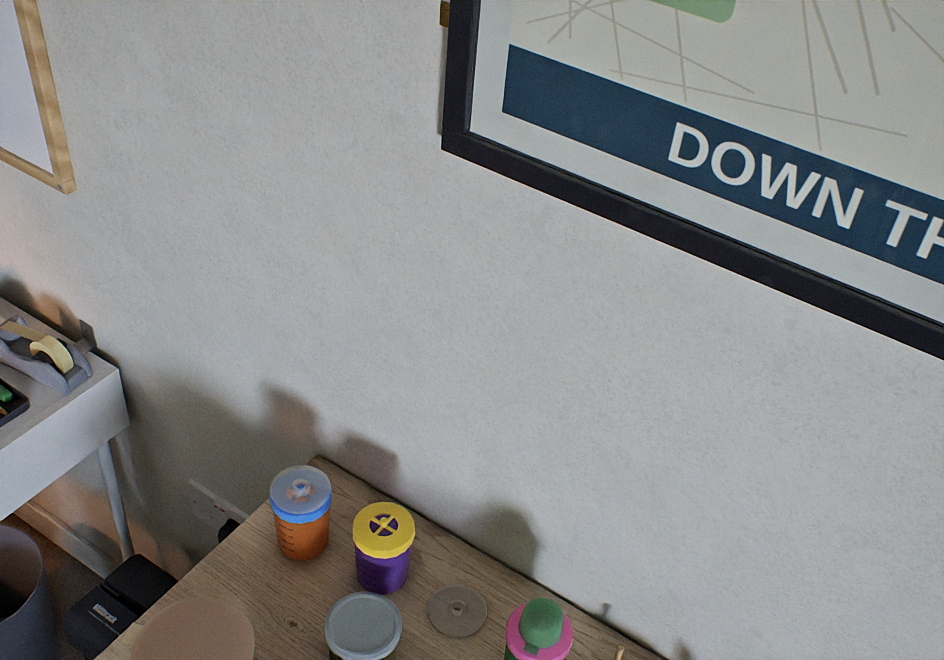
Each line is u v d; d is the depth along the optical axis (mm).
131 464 1757
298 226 1143
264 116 1076
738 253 807
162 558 1907
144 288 1411
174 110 1159
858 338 812
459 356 1104
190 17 1059
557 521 1161
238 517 1608
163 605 1179
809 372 856
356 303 1158
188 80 1116
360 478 1355
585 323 972
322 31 964
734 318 870
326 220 1109
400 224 1046
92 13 1149
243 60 1048
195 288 1336
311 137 1052
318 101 1018
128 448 1729
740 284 848
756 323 860
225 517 1631
